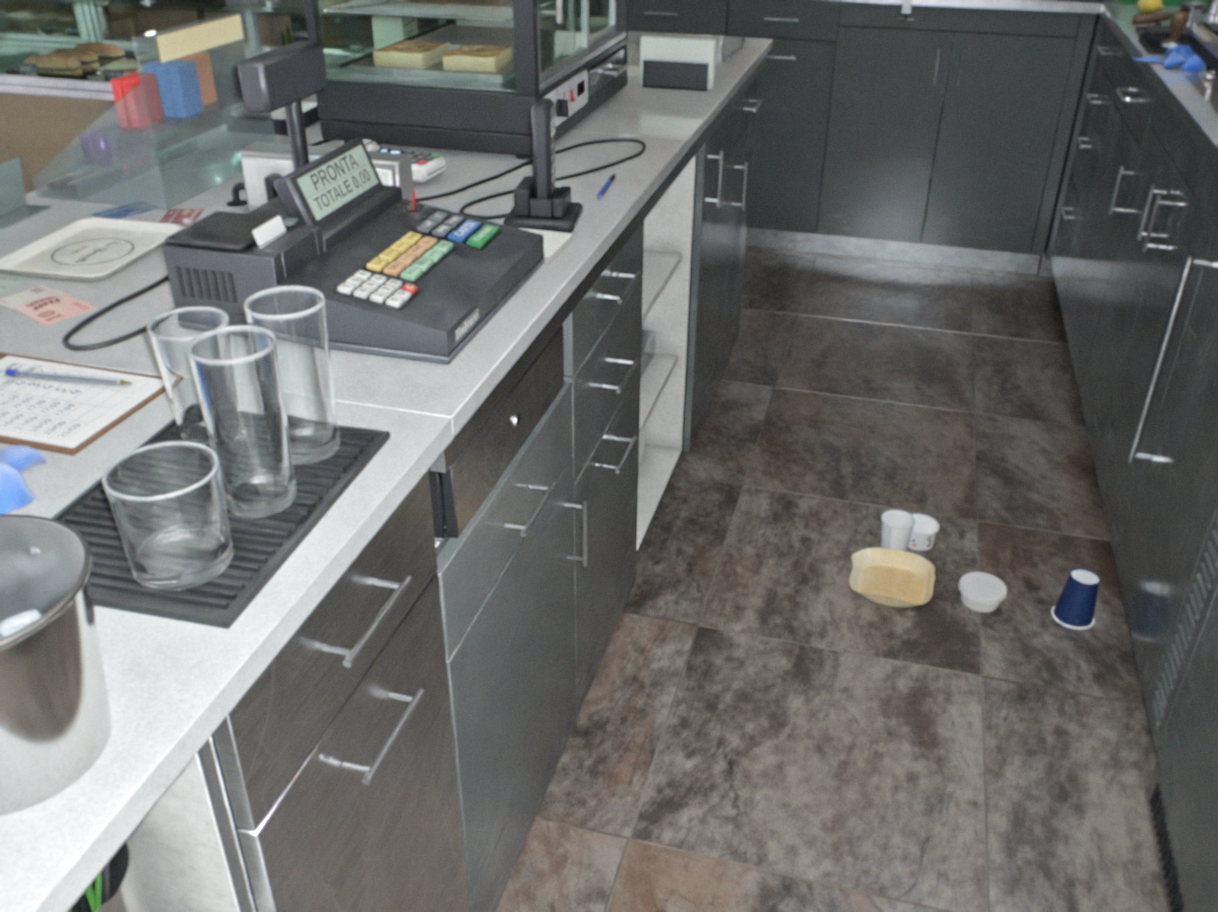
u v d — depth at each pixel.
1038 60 3.777
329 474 0.978
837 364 3.501
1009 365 3.503
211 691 0.746
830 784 1.975
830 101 4.052
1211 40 2.354
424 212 1.430
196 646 0.786
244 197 1.714
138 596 0.830
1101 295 2.996
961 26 3.790
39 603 0.717
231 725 0.824
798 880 1.796
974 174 4.024
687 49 2.376
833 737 2.077
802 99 4.057
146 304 1.336
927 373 3.448
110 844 0.653
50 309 1.316
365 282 1.227
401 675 1.137
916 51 3.869
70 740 0.656
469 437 1.180
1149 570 2.118
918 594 2.462
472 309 1.224
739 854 1.840
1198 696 1.730
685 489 2.842
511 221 1.563
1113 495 2.509
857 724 2.107
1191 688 1.769
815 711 2.137
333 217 1.329
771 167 4.215
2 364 1.179
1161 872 1.797
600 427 1.827
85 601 0.646
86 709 0.664
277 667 0.880
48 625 0.610
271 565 0.859
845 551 2.606
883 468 2.941
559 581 1.711
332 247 1.295
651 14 4.052
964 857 1.837
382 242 1.330
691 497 2.809
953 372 3.456
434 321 1.177
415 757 1.211
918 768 2.010
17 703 0.612
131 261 1.441
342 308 1.181
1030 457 2.997
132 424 1.073
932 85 3.910
